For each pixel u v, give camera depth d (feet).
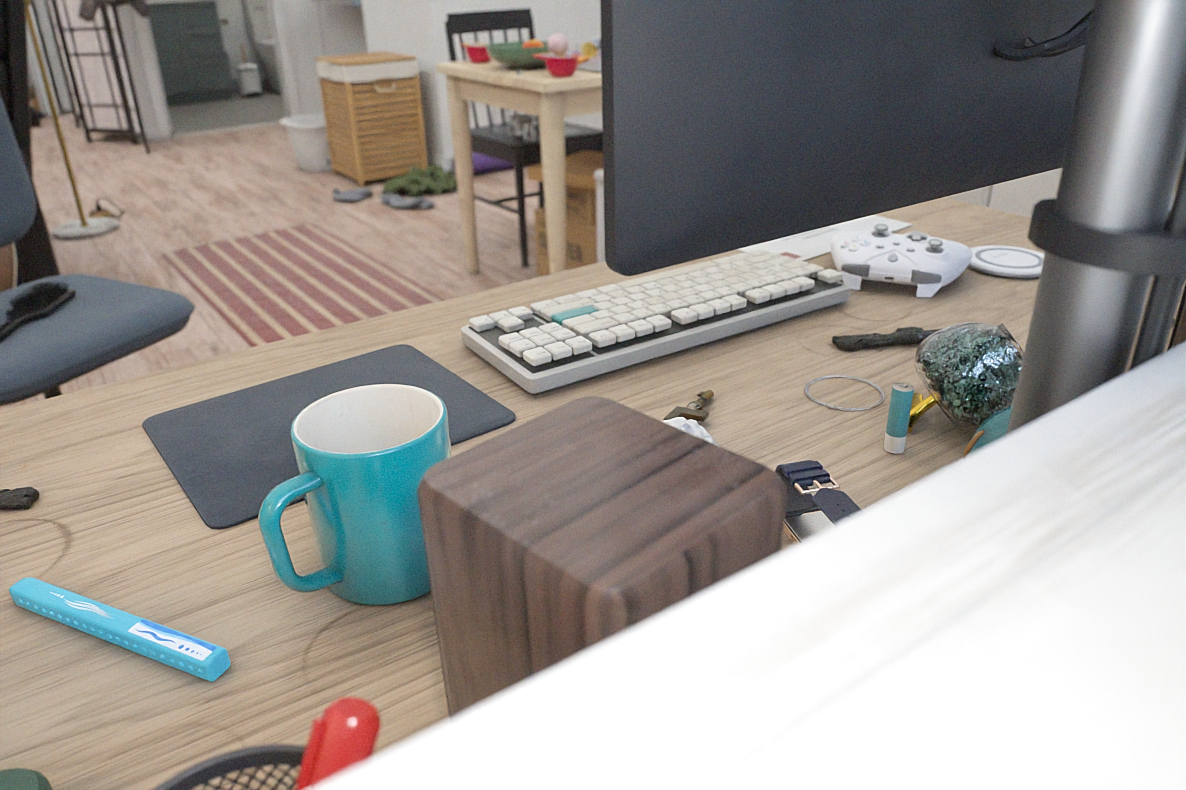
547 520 0.892
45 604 1.514
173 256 11.605
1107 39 0.858
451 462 0.998
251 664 1.428
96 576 1.641
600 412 1.099
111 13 17.560
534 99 8.453
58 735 1.296
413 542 1.509
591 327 2.434
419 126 15.114
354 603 1.562
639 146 1.139
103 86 18.998
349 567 1.512
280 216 13.357
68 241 12.477
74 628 1.511
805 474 1.704
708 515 0.894
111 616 1.477
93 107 19.345
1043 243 0.971
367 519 1.459
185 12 23.753
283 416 2.191
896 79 1.265
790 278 2.778
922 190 1.511
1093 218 0.921
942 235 3.484
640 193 1.167
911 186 1.472
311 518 1.522
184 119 22.257
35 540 1.749
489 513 0.905
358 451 1.670
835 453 1.992
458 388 2.312
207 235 12.529
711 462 0.986
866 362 2.425
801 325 2.673
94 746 1.277
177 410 2.233
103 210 13.789
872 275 2.893
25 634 1.498
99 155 18.337
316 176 15.801
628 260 1.207
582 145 10.797
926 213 3.778
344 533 1.477
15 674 1.411
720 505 0.909
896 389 1.918
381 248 11.724
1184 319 2.231
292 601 1.569
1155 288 0.919
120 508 1.849
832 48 1.178
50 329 5.024
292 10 20.332
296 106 21.130
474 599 0.957
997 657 0.550
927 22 1.253
